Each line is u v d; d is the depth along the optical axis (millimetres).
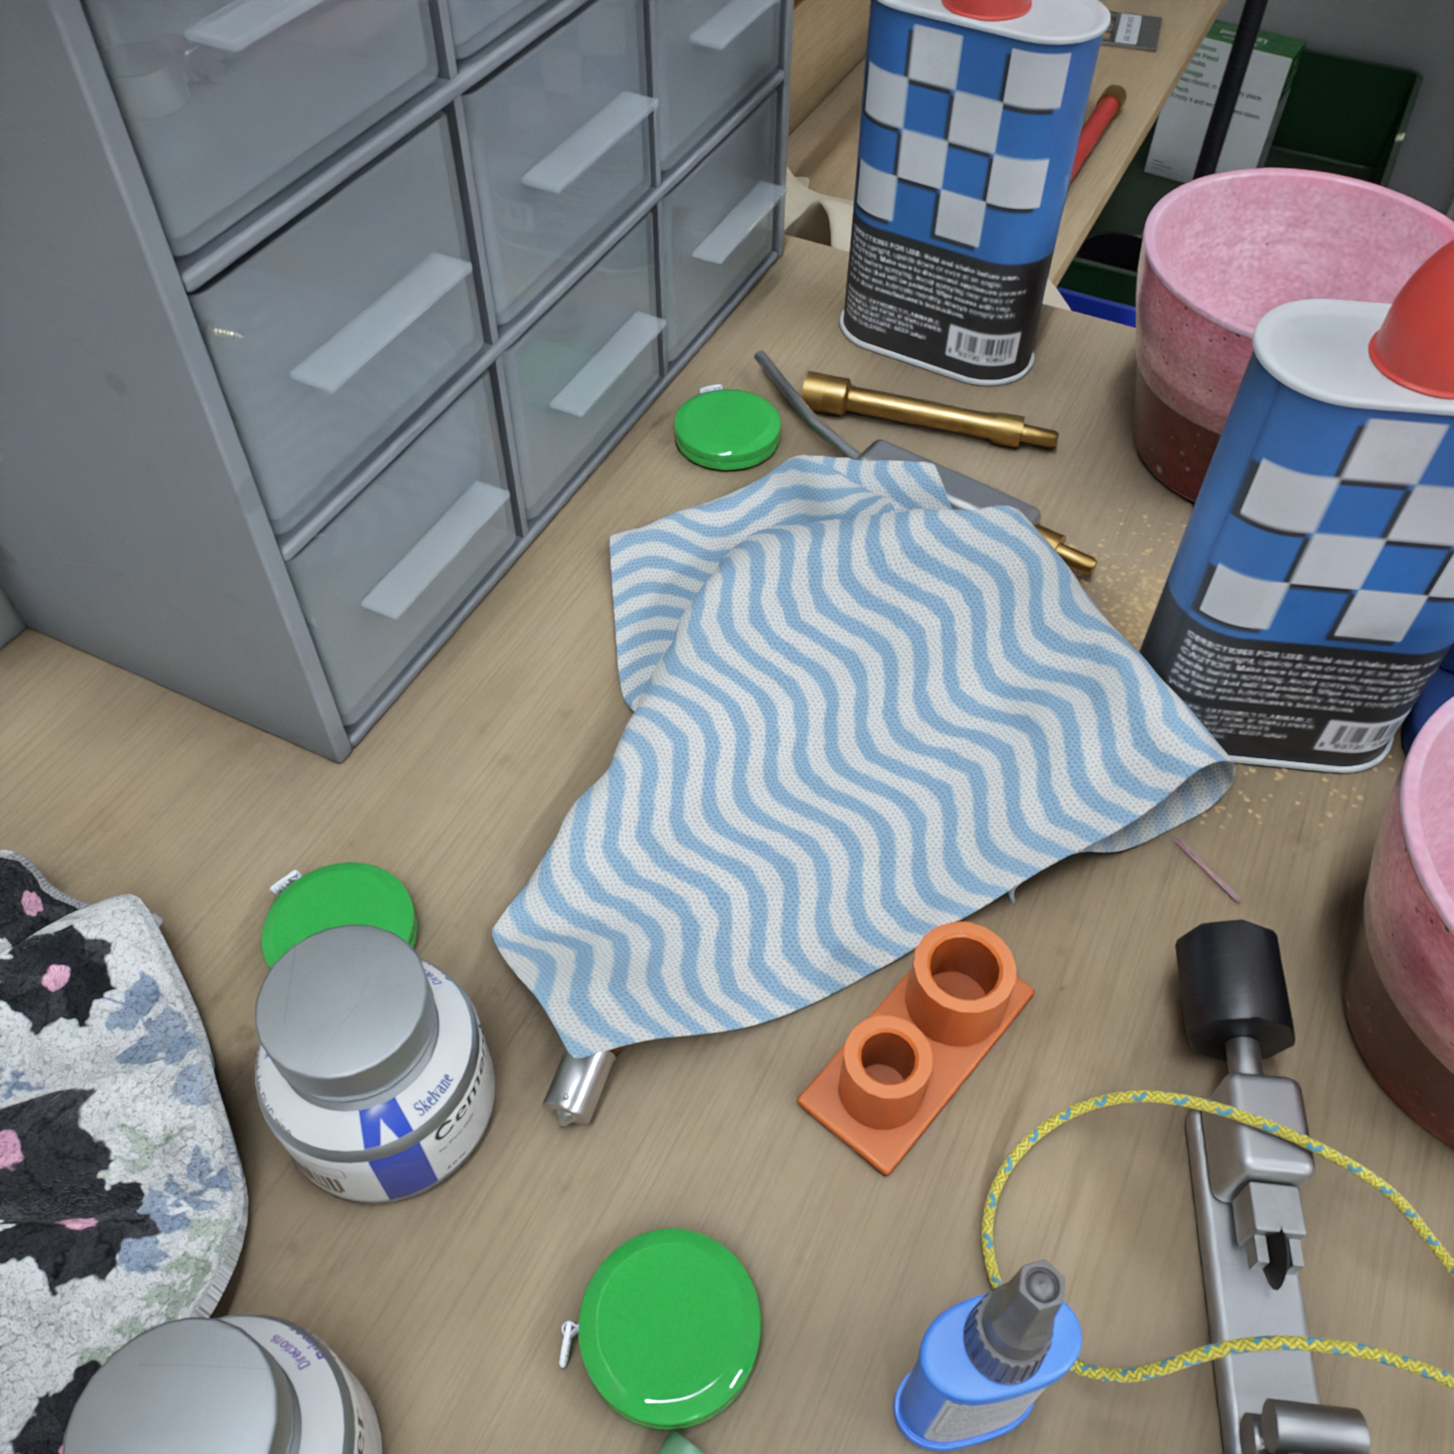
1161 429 562
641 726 471
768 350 651
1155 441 572
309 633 435
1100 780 447
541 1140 392
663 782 462
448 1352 354
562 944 425
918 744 482
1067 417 618
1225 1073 407
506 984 425
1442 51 1971
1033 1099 401
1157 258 519
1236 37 1339
